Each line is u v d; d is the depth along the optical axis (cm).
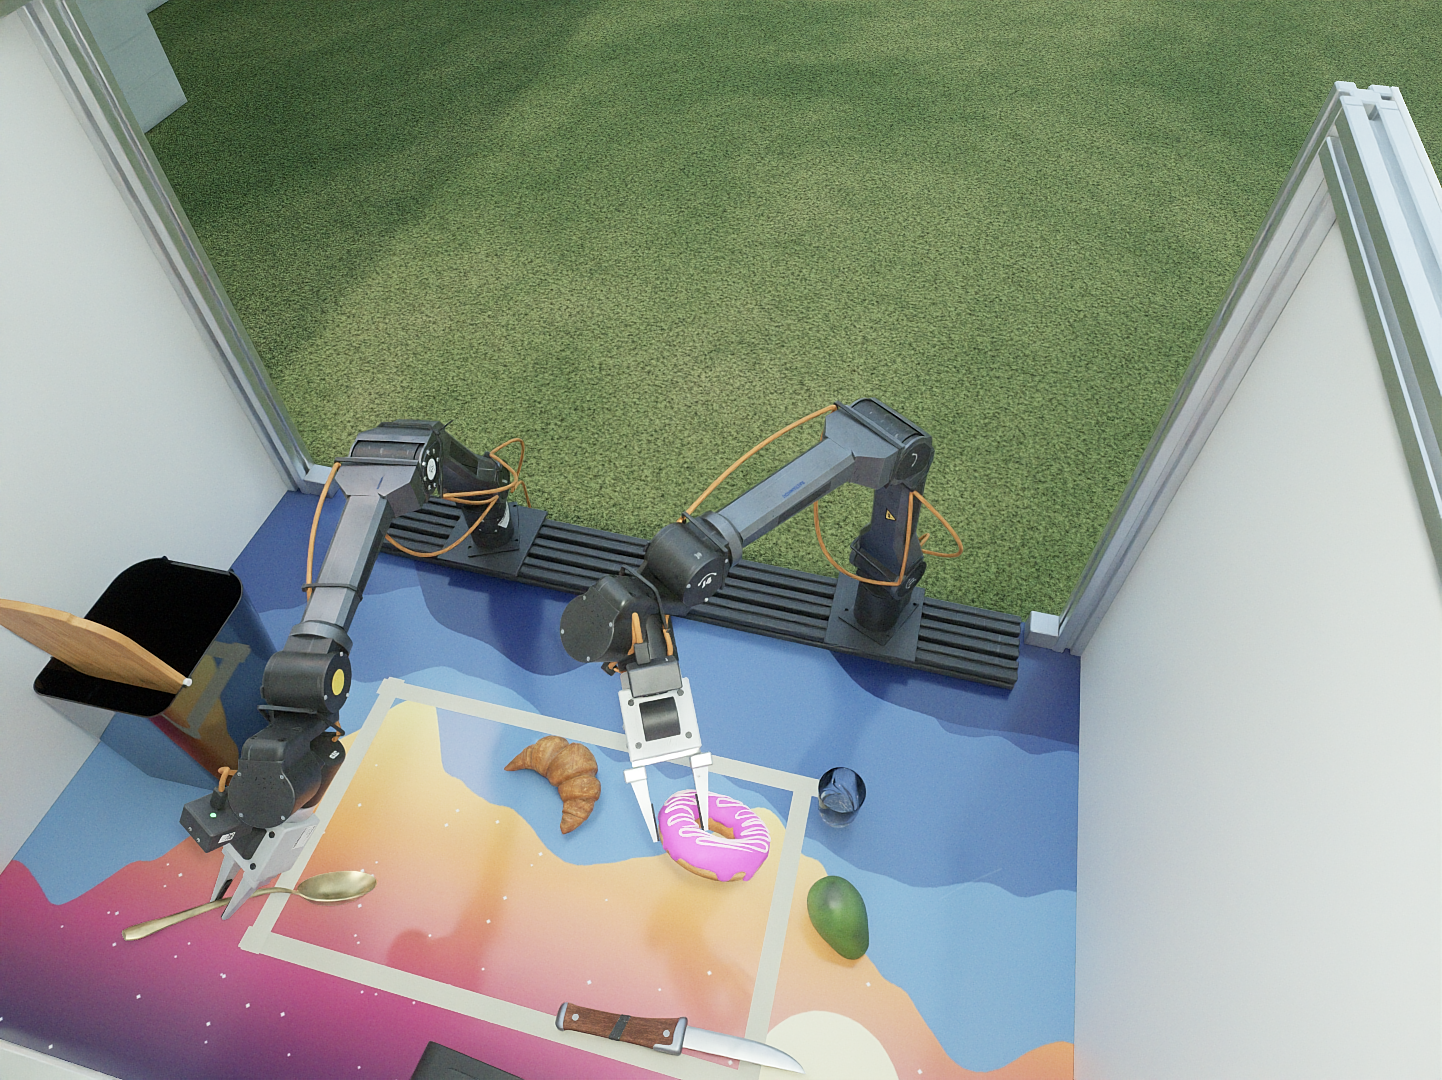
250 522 141.9
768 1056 97.5
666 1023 99.4
